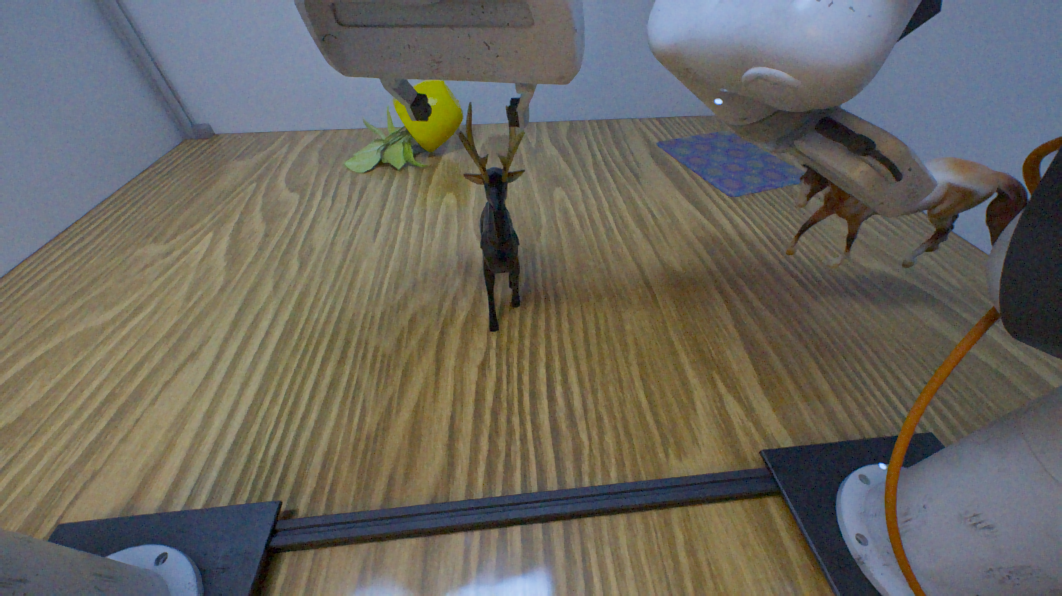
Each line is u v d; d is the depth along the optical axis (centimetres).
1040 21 53.9
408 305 53.3
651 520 34.2
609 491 34.1
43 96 64.3
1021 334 16.0
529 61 26.2
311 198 73.7
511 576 31.3
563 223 67.7
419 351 47.6
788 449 36.2
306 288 55.7
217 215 69.4
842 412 41.8
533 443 39.3
